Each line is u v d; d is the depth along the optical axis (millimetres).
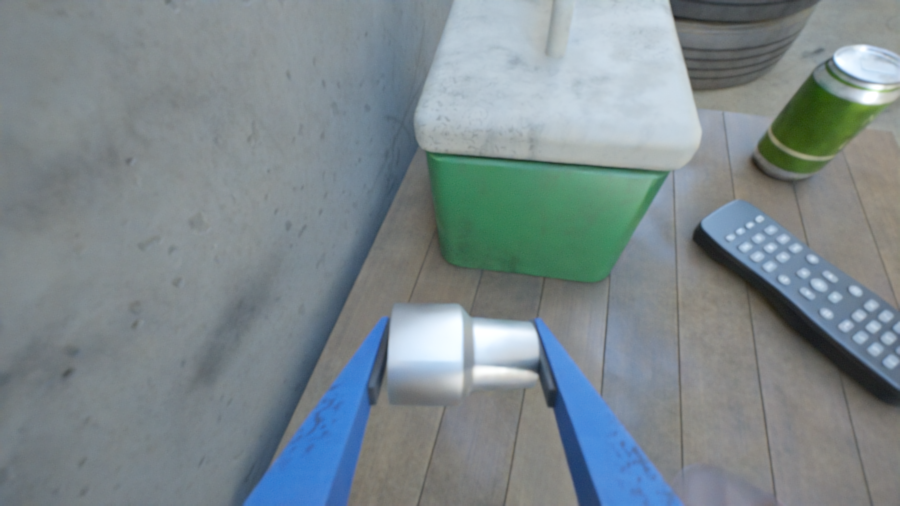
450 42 277
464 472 289
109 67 162
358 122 376
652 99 229
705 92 1722
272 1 240
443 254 381
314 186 325
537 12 293
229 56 218
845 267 361
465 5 305
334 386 97
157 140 188
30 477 164
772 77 1749
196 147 209
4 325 146
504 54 265
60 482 177
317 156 321
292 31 263
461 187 282
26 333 153
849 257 366
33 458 164
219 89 216
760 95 1688
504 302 363
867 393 302
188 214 213
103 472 196
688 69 1622
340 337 354
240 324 272
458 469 291
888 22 1926
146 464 220
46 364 162
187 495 256
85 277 169
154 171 190
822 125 358
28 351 155
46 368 162
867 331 300
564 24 240
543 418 306
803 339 327
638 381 317
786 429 292
